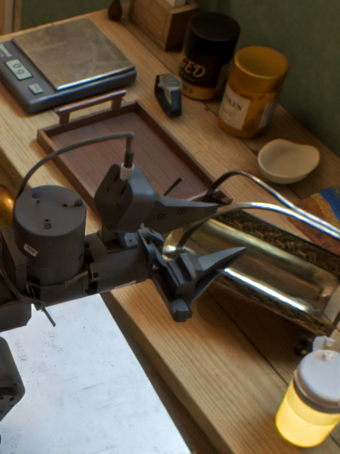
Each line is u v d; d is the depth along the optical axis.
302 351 1.038
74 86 1.326
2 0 2.203
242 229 1.081
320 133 1.322
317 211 1.221
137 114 1.328
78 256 0.709
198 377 1.030
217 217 1.083
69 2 1.872
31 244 0.683
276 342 1.070
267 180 1.260
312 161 1.269
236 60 1.248
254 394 1.019
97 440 0.941
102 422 0.956
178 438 0.949
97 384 0.988
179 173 1.248
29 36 1.389
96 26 1.485
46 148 1.259
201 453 1.063
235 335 1.073
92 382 0.989
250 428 0.989
